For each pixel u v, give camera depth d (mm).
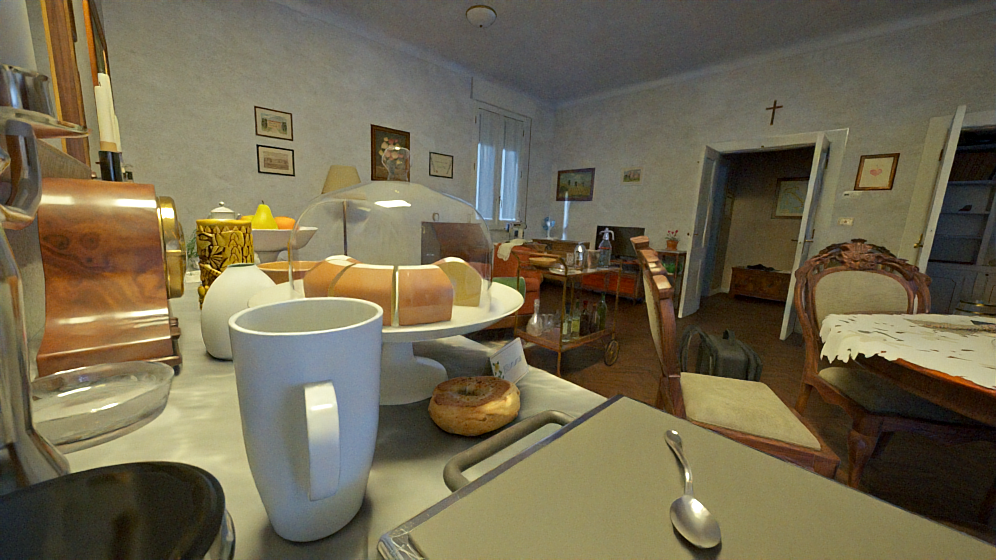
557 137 6190
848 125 3624
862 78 3527
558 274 2355
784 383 2679
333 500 214
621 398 324
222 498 116
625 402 317
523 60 4541
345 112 3868
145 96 2842
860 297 1740
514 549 172
